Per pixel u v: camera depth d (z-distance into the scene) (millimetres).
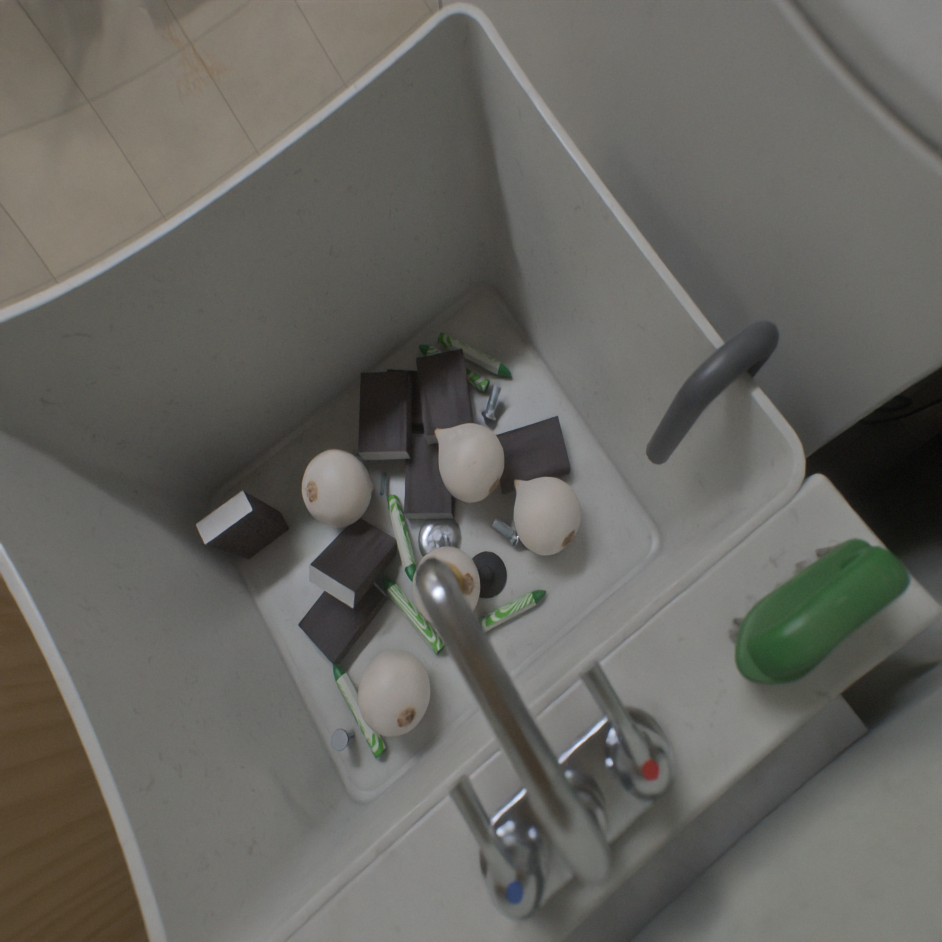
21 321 486
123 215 1537
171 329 555
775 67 377
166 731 469
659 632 393
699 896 362
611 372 605
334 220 577
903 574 325
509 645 704
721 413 467
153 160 1562
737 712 379
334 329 687
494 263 750
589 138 579
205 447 700
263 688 637
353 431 777
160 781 437
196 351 590
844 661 380
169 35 1620
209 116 1577
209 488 760
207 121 1574
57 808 458
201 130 1571
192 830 439
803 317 448
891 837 303
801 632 322
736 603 393
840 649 382
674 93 452
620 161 552
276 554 752
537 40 580
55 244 1529
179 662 531
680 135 466
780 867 332
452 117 579
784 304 458
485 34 505
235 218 514
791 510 402
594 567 714
